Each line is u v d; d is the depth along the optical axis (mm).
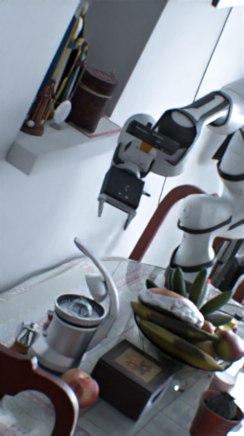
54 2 2473
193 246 3324
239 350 3006
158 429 2871
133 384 2824
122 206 2756
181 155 2841
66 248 3497
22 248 3164
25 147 2695
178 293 3093
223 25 3591
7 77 2482
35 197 3030
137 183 2796
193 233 3281
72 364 2872
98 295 2817
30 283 3232
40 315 3106
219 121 2965
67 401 2388
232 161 3260
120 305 3379
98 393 2864
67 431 2418
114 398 2850
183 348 2933
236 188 3278
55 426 2423
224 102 2927
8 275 3190
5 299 3084
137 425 2842
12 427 2590
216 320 3172
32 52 2519
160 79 3363
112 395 2850
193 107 2862
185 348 2933
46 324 3078
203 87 3782
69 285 3340
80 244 2794
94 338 2881
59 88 2957
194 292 3126
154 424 2883
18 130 2691
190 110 2845
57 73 2893
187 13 3241
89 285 2812
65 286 3322
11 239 3053
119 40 3130
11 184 2839
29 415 2666
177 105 3648
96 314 2898
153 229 3909
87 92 2934
